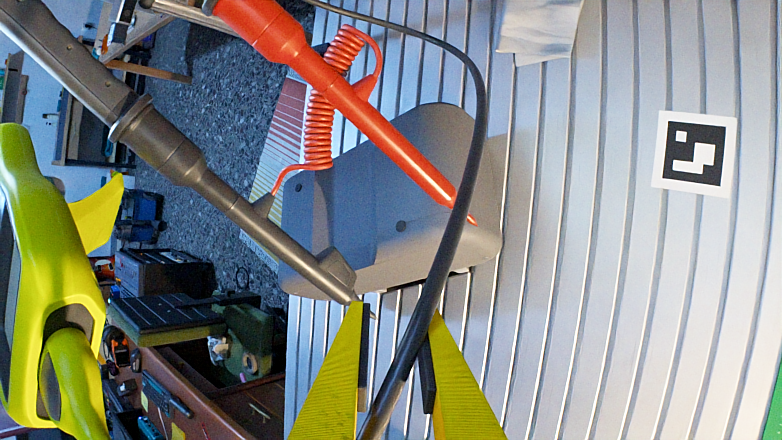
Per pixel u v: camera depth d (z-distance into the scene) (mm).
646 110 467
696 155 430
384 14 732
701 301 425
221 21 648
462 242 466
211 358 1828
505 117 588
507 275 585
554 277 547
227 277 2597
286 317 2031
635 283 476
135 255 2528
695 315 429
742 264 396
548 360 544
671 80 455
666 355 448
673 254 448
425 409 87
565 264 534
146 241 3236
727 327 404
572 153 529
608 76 496
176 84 3207
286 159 2214
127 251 2624
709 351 424
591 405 503
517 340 583
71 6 3335
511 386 588
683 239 441
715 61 410
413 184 494
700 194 437
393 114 716
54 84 3379
